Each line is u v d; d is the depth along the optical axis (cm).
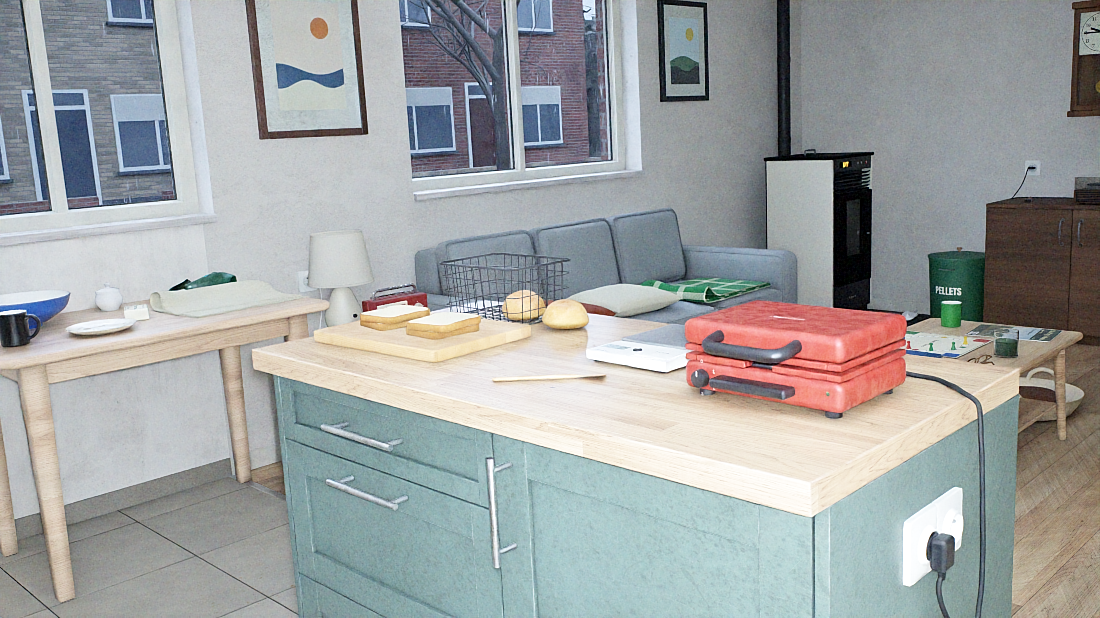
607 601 137.7
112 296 336.1
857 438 119.1
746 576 119.7
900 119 618.4
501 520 150.1
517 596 150.4
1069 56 545.2
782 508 108.5
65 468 345.8
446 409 148.6
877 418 126.4
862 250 610.0
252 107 383.3
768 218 613.4
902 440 120.5
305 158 401.8
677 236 537.9
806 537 111.7
